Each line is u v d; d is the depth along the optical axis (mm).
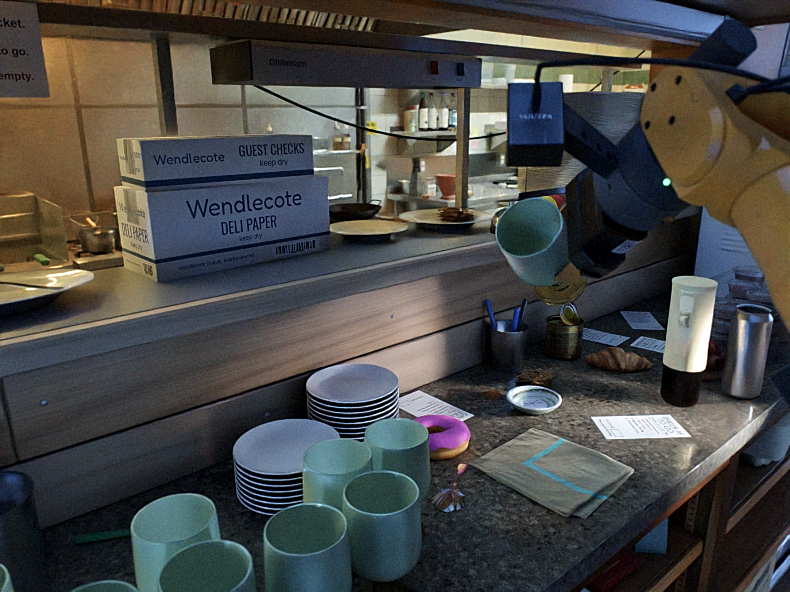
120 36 964
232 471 913
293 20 3857
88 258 2789
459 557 731
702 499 1140
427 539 763
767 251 396
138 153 869
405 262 1015
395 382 966
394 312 1108
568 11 1207
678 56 1706
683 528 1182
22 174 3238
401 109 4827
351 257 1045
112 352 796
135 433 835
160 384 848
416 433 767
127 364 812
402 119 4855
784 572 1850
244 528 786
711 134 420
